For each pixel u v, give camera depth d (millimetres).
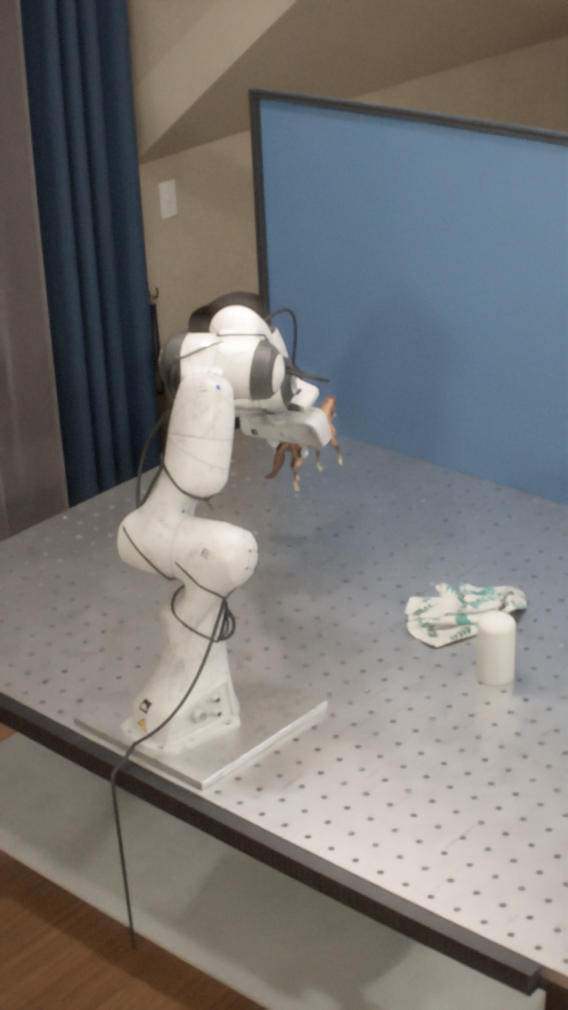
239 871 3294
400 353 3828
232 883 3260
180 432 2731
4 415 4403
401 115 3540
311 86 4979
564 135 3276
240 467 3911
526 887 2467
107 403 4561
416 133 3554
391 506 3687
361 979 2982
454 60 5767
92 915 3526
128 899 2906
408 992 2943
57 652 3169
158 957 3394
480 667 2997
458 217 3564
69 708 2986
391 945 3066
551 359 3537
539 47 6338
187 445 2726
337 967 3016
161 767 2798
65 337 4417
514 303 3549
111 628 3245
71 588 3402
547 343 3529
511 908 2424
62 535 3626
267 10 4132
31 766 3660
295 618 3252
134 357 4672
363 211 3743
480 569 3402
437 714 2919
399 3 4635
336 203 3789
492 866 2519
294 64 4630
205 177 4945
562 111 6606
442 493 3736
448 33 5324
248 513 3686
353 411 4001
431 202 3599
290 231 3921
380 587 3351
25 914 3534
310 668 3080
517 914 2410
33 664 3131
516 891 2460
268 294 4043
